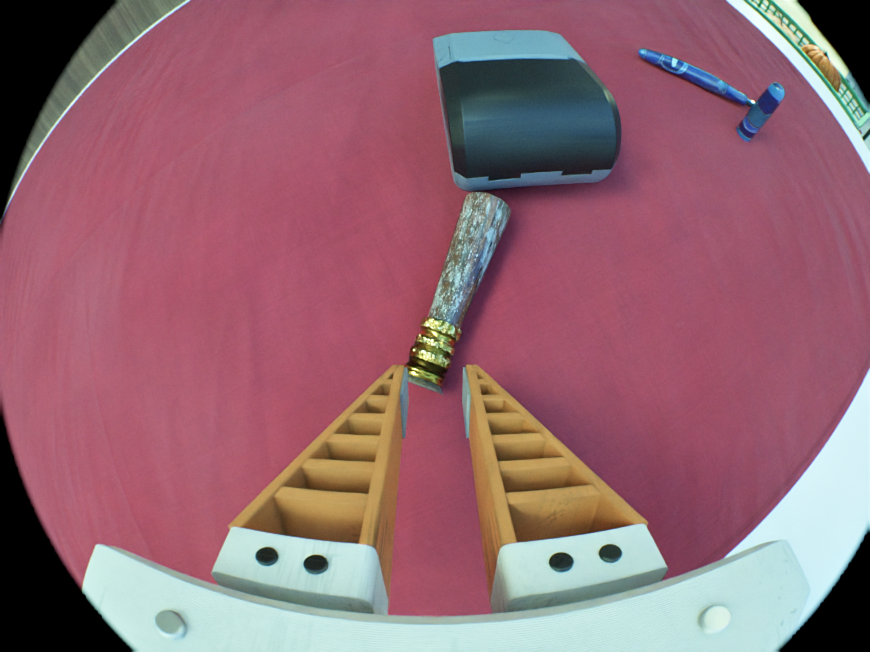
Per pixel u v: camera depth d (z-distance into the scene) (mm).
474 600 157
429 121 220
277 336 191
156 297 199
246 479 173
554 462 86
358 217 205
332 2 264
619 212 202
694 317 187
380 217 205
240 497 171
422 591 159
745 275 192
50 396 184
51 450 172
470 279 175
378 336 189
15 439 171
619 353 184
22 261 223
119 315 198
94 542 156
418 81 229
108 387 186
